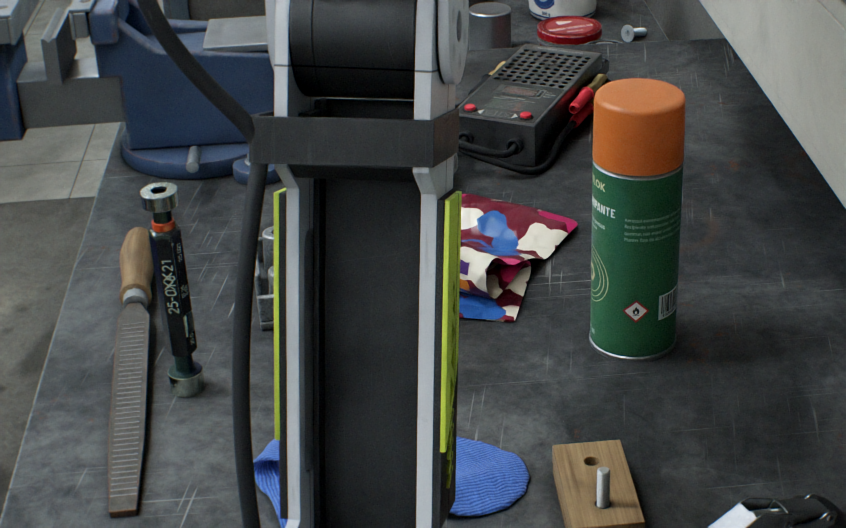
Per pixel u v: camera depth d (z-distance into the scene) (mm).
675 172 1001
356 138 521
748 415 1002
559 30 1824
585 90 1431
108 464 939
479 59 1601
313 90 540
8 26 1258
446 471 577
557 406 1013
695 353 1072
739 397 1021
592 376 1046
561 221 1232
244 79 1331
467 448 964
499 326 1107
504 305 1128
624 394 1025
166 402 1016
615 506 877
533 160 1351
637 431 986
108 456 946
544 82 1428
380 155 523
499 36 1873
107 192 1314
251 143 522
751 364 1059
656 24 1994
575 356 1069
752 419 998
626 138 978
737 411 1006
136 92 1322
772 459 957
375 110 572
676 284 1055
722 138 1412
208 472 945
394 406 593
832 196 1301
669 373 1049
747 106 1483
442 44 524
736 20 1043
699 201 1292
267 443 974
